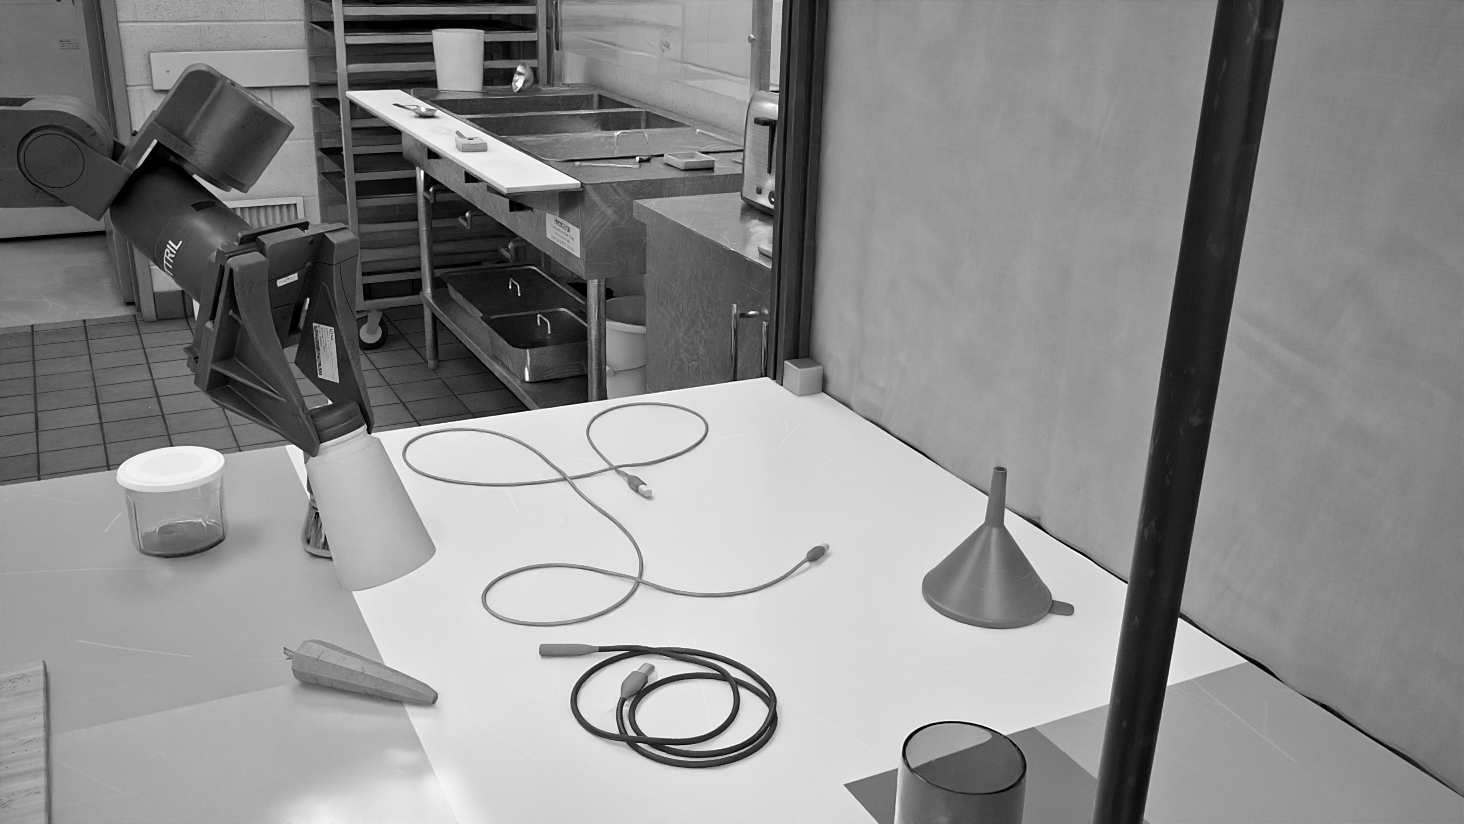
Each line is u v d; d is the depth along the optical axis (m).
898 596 1.165
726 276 2.026
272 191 4.529
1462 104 0.852
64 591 1.130
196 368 0.777
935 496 1.369
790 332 1.652
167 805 0.868
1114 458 1.195
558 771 0.915
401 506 0.796
